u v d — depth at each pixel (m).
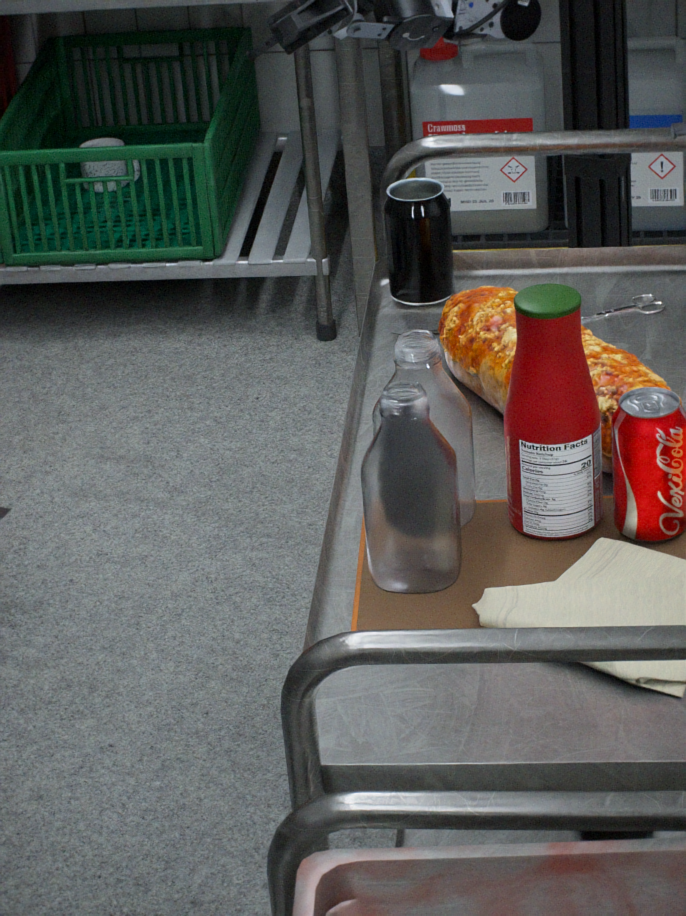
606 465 2.039
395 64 4.467
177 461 3.817
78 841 2.977
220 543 3.586
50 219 4.291
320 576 1.917
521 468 1.933
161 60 4.545
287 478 3.743
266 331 4.205
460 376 2.199
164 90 4.617
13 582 3.532
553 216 4.210
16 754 3.150
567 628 1.586
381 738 1.742
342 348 4.124
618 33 2.652
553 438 1.907
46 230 4.236
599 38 2.644
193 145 3.992
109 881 2.903
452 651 1.587
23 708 3.243
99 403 4.014
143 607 3.445
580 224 2.770
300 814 1.453
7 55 4.549
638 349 2.252
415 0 2.637
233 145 4.273
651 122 4.021
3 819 3.027
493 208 4.132
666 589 1.866
